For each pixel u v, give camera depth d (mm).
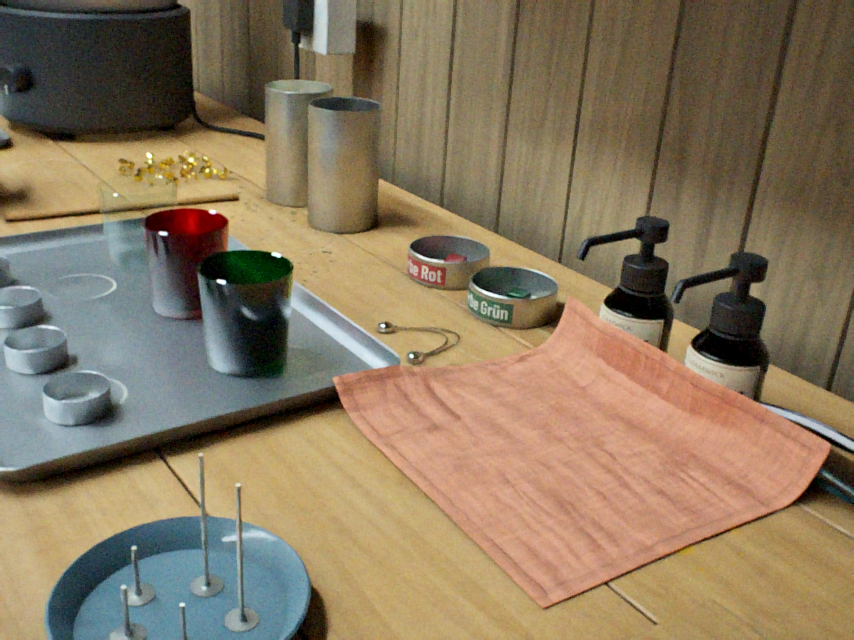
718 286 750
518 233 942
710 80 718
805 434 524
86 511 472
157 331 657
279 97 905
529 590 435
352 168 857
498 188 954
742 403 548
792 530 493
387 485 508
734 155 714
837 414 613
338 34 1032
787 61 663
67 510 472
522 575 445
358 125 842
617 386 615
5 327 646
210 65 1482
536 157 898
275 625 401
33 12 1064
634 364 606
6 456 505
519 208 933
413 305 736
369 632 406
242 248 792
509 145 927
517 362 651
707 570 458
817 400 629
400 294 755
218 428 542
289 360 628
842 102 635
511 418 579
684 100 742
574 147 855
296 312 701
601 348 626
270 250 829
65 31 1063
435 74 1003
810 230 673
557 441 557
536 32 865
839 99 636
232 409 565
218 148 1141
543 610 425
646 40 761
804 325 693
